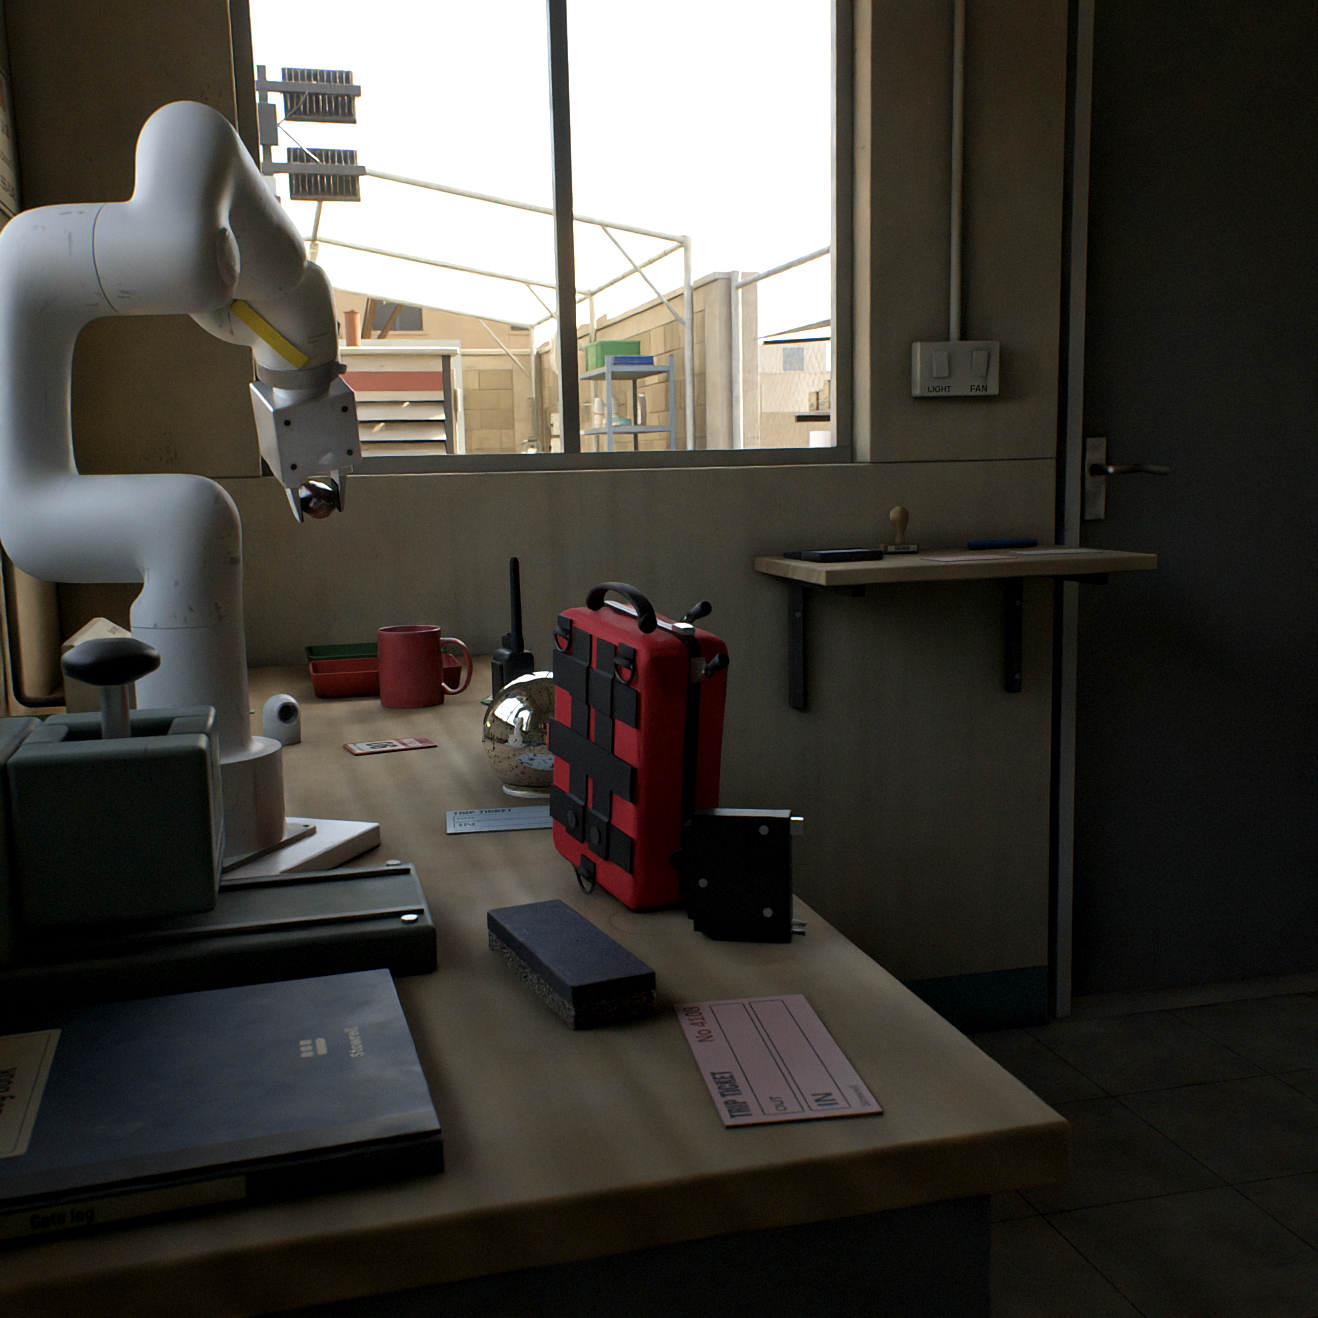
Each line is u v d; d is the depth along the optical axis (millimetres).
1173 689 2753
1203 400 2688
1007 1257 1914
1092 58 2543
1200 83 2602
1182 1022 2679
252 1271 572
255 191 1127
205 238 1040
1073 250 2513
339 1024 747
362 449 4476
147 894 821
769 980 845
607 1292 635
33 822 800
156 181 1046
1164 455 2682
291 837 1106
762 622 2436
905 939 2584
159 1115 649
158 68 2092
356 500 2239
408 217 9680
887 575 2126
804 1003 804
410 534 2267
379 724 1707
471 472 2354
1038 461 2527
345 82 6179
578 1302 632
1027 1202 2052
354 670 2027
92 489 1044
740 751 2456
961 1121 663
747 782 2467
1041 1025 2676
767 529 2416
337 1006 772
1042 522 2544
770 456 2479
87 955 828
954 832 2580
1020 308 2480
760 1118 666
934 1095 690
